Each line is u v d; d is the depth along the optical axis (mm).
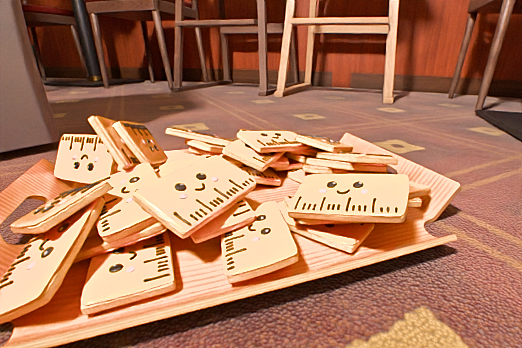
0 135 456
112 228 217
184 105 1033
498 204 357
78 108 959
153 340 176
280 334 183
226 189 261
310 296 213
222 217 251
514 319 195
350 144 482
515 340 180
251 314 197
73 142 345
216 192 253
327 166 343
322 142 366
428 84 1639
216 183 263
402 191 236
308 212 246
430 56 1587
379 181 255
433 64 1599
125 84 1812
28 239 269
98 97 1223
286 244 223
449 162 503
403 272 239
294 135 432
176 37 1359
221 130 686
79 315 185
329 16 1644
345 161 311
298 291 218
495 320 195
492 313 200
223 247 236
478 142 636
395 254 228
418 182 346
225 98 1220
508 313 200
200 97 1242
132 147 302
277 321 192
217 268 231
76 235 201
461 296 215
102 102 1089
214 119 806
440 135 687
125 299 188
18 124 471
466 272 240
